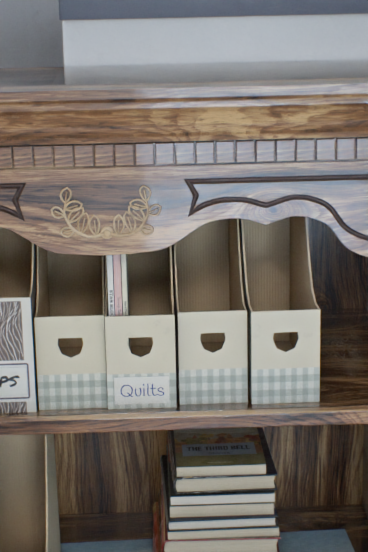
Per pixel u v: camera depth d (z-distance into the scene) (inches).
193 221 58.14
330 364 67.47
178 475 66.41
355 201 58.18
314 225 76.20
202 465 66.47
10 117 55.55
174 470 67.34
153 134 56.37
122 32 57.99
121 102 55.17
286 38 58.33
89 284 70.12
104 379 61.50
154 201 57.83
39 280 63.38
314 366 61.64
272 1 57.75
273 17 58.06
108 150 56.73
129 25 57.91
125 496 80.39
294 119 56.26
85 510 80.55
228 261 70.20
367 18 58.23
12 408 61.42
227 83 56.18
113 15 57.65
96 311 70.54
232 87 54.98
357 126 56.57
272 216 58.22
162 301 70.27
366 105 55.82
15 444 72.18
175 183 57.64
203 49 58.32
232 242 67.40
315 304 61.76
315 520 78.93
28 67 73.23
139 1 57.53
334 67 58.77
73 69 58.34
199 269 70.24
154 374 61.27
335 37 58.40
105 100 54.99
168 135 56.48
